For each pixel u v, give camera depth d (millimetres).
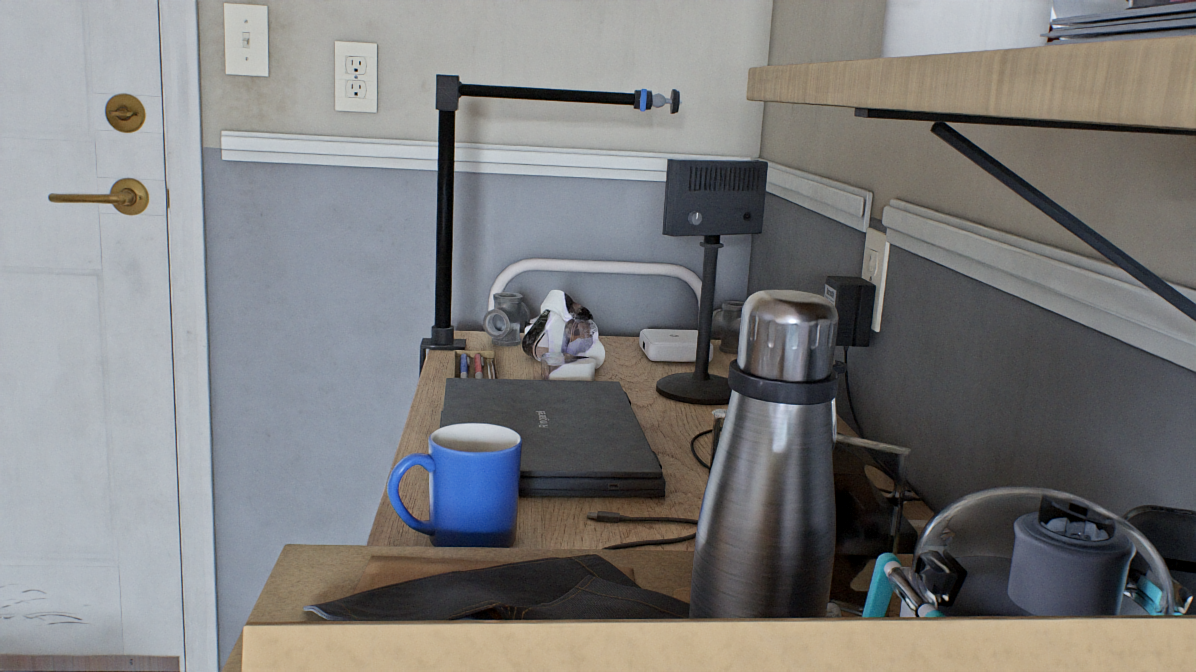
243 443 1903
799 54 1617
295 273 1839
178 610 1972
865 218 1272
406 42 1764
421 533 928
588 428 1150
